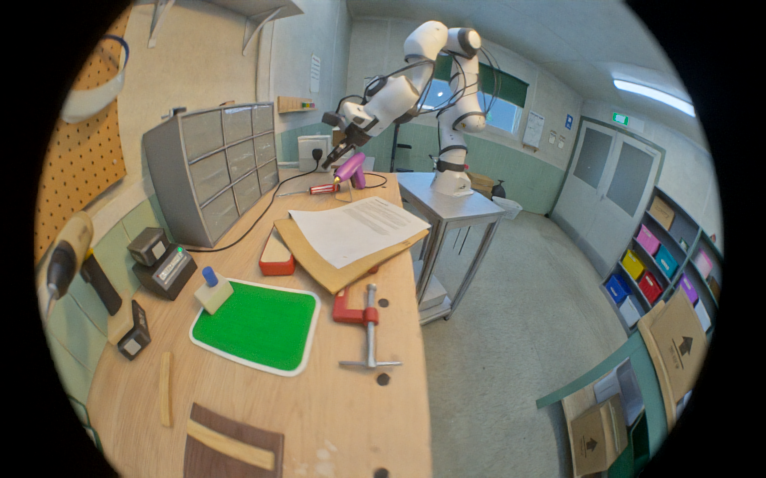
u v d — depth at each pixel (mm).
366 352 237
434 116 2393
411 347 247
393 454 134
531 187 2909
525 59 1557
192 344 186
